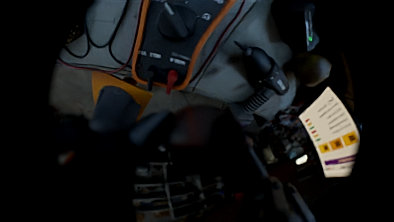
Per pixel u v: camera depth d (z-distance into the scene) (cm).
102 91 22.2
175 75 9.3
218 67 14.9
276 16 5.5
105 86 22.4
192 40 7.3
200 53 12.1
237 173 5.2
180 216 96.1
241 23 8.3
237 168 5.5
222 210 131.2
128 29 5.6
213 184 185.0
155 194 125.9
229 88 20.2
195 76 15.5
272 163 371.6
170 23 5.0
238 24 8.4
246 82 19.4
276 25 7.5
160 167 168.1
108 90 22.7
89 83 49.1
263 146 626.0
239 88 20.8
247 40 10.8
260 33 9.4
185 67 10.0
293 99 35.1
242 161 5.4
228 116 5.2
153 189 122.9
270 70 11.4
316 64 7.0
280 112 42.1
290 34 6.5
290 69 16.8
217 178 201.4
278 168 260.1
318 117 16.2
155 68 8.5
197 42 7.6
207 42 10.7
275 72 11.5
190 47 8.0
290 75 18.9
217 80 17.5
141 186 107.4
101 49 5.4
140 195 106.1
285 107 40.9
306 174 89.9
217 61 13.8
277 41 10.3
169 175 172.9
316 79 8.6
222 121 5.3
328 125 11.5
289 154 271.4
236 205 137.1
